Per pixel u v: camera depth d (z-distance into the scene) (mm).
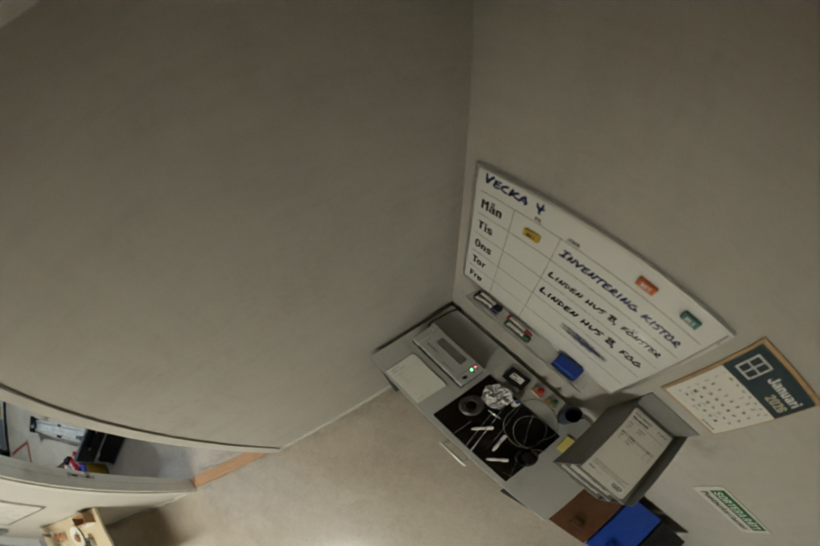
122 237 385
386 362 1364
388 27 410
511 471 1012
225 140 413
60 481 479
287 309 836
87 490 611
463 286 1384
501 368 1325
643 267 571
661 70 300
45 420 1478
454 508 1524
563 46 397
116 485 827
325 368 1263
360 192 703
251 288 693
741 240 354
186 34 234
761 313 363
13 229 200
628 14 261
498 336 1412
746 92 210
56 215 262
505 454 1064
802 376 287
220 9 232
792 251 268
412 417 1978
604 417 911
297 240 687
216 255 563
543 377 1290
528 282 961
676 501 837
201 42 259
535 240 800
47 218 250
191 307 599
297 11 303
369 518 1477
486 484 1630
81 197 285
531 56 462
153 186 376
